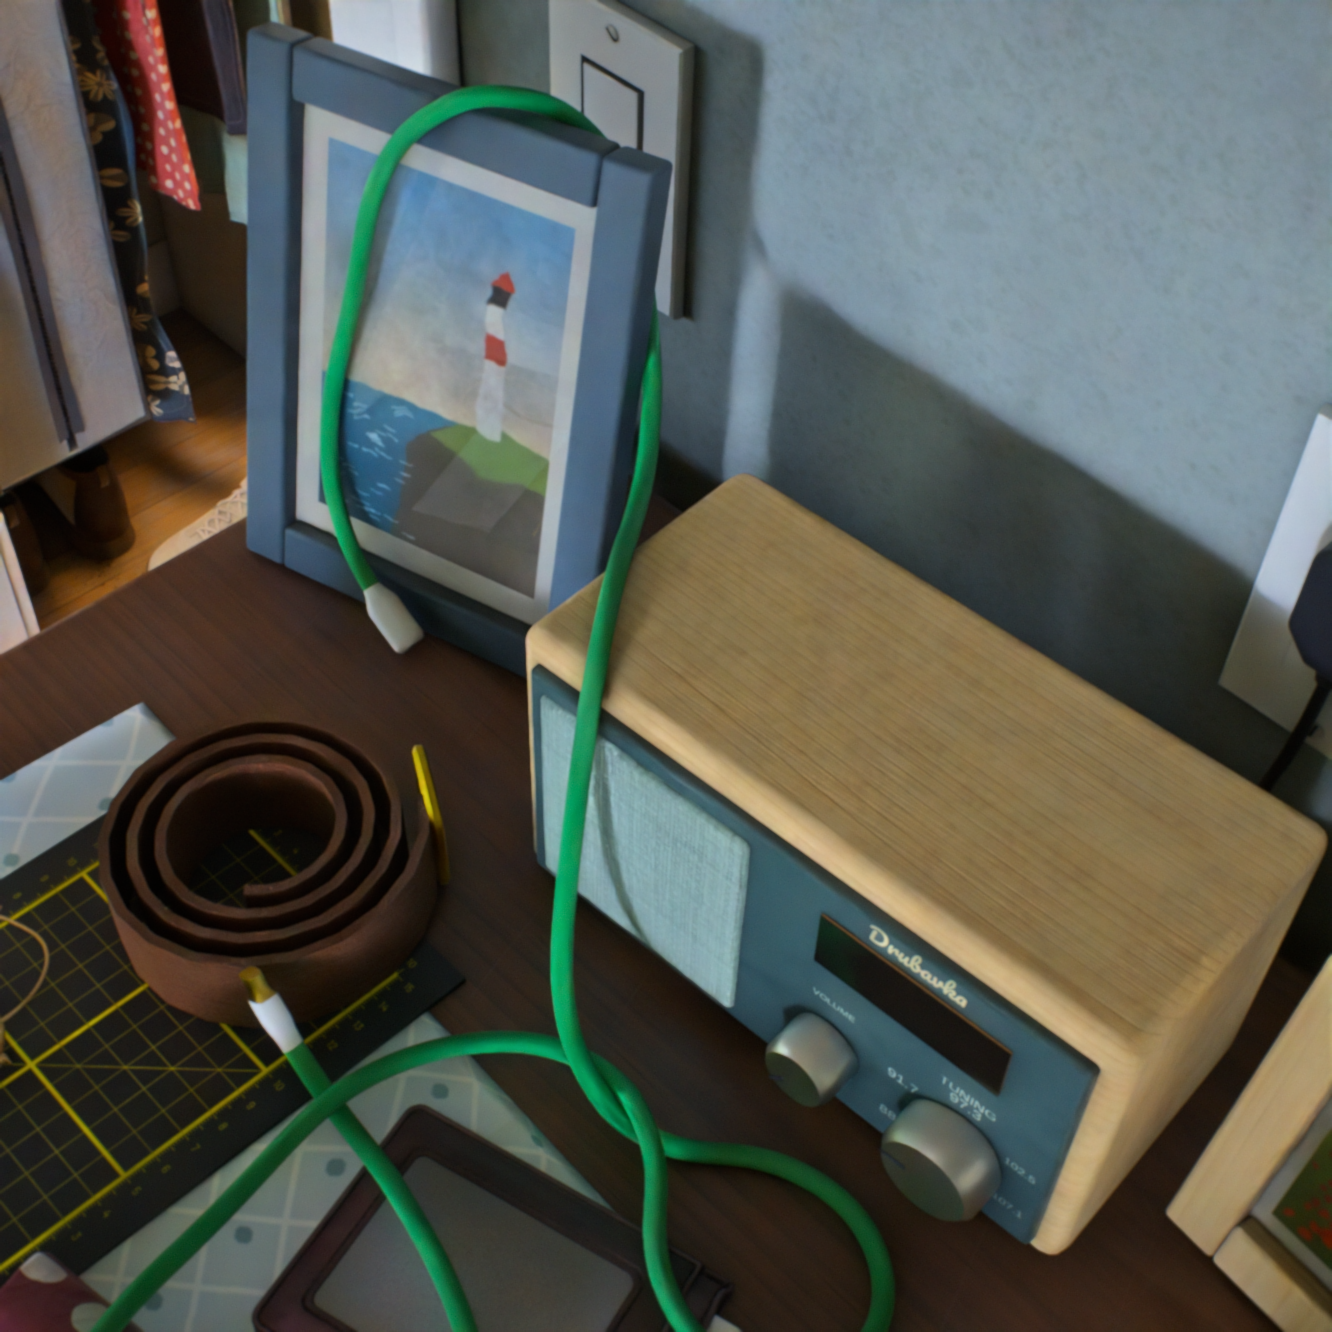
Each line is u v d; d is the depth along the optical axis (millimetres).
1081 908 484
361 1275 525
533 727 562
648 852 551
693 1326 511
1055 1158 493
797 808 503
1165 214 532
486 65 737
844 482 705
